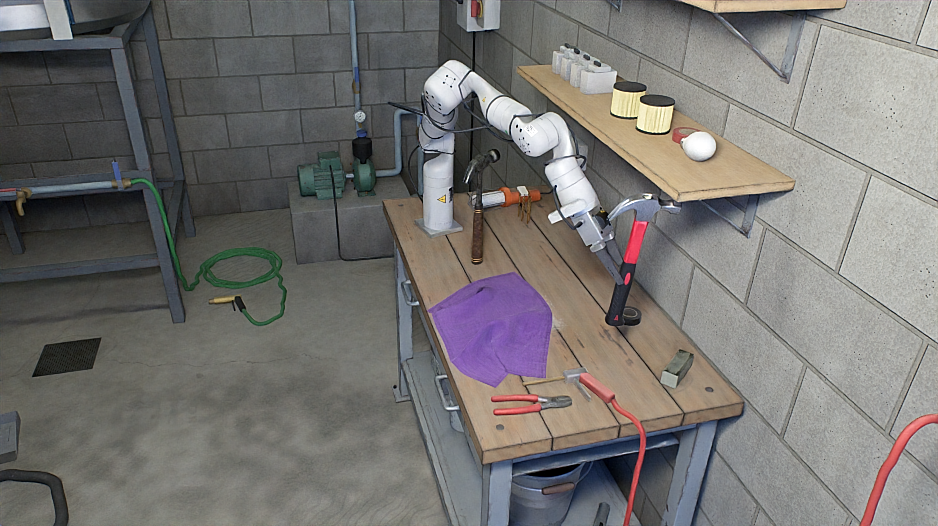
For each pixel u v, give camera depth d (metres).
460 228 2.186
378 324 3.154
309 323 3.149
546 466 1.584
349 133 4.046
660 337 1.722
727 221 1.544
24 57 3.425
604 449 1.634
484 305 1.820
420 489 2.336
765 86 1.376
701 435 1.588
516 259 2.043
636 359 1.644
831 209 1.247
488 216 2.286
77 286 3.376
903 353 1.134
